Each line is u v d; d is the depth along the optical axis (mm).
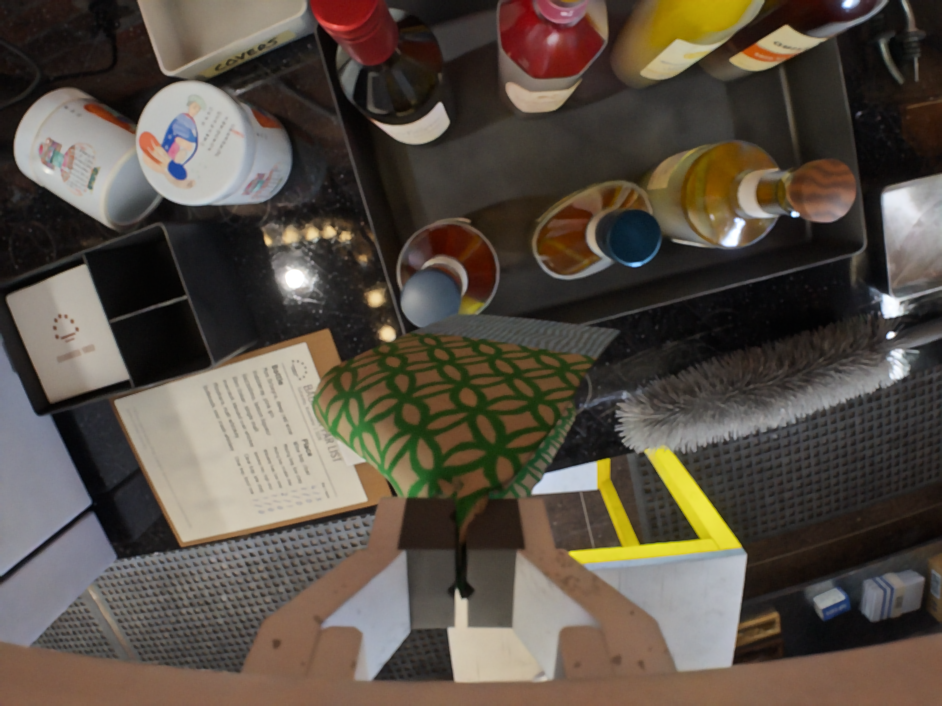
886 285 525
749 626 1716
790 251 520
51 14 494
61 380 504
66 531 569
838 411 1713
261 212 546
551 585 73
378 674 2016
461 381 129
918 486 1784
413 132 411
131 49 505
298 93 517
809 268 551
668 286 518
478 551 81
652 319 568
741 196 350
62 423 611
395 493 623
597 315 488
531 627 80
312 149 530
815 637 1756
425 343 158
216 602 1954
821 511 1813
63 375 503
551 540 83
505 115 516
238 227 550
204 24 496
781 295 559
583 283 556
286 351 579
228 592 1942
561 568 76
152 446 611
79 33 500
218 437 606
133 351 497
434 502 93
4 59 505
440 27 496
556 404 116
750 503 1800
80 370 501
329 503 624
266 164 470
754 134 515
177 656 2040
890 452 1749
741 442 1743
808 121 486
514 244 547
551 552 80
